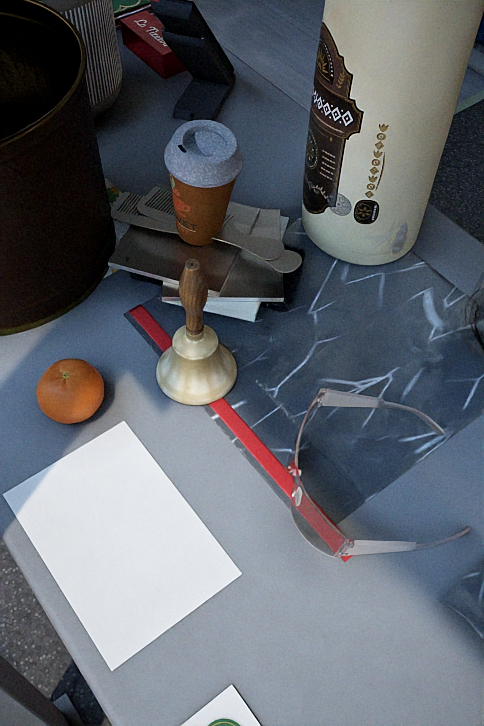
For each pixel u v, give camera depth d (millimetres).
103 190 763
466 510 648
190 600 598
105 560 617
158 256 768
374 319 774
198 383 699
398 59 609
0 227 647
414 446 685
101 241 777
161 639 581
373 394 719
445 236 848
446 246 839
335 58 643
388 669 569
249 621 589
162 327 765
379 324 771
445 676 566
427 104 649
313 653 575
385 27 590
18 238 666
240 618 591
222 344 753
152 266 759
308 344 754
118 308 780
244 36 2441
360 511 646
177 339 686
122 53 1062
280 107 990
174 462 673
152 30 1030
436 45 601
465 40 615
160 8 806
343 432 693
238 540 629
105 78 915
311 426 697
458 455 680
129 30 1066
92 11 842
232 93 1007
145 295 791
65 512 642
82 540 627
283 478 664
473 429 696
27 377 727
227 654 574
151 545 625
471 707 554
